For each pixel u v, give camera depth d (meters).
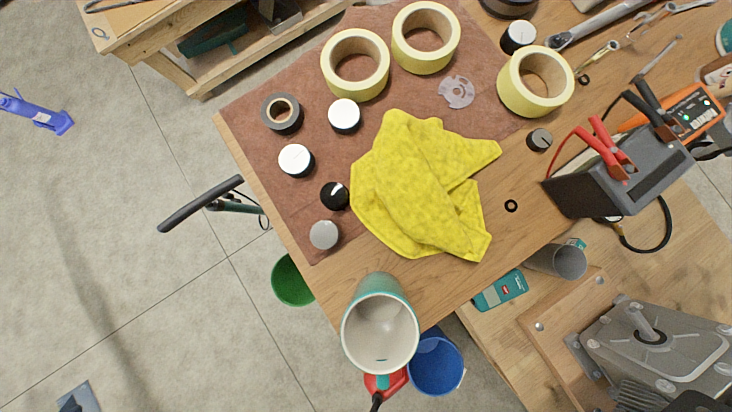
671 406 0.214
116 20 0.730
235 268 1.065
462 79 0.306
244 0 1.104
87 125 1.172
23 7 1.285
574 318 0.436
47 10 1.276
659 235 0.490
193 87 1.070
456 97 0.301
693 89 0.256
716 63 0.284
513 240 0.281
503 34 0.306
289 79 0.309
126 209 1.109
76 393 0.992
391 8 0.321
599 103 0.303
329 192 0.265
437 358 0.938
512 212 0.286
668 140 0.204
